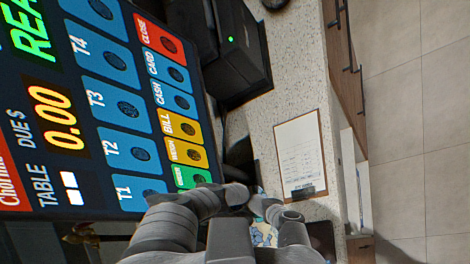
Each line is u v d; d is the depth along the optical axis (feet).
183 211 0.359
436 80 3.481
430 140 3.701
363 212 4.074
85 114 0.747
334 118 1.690
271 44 1.493
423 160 3.811
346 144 2.702
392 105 3.806
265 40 1.490
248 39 1.335
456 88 3.405
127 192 0.839
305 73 1.446
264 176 1.764
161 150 0.925
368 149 4.132
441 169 3.735
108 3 0.786
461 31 3.230
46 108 0.679
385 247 4.437
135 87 0.852
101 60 0.775
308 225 1.691
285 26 1.428
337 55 1.970
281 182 1.702
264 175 1.762
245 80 1.498
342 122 2.518
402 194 4.076
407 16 3.441
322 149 1.510
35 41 0.660
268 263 0.255
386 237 4.382
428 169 3.812
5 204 0.625
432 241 4.057
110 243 9.006
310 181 1.597
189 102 1.009
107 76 0.788
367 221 4.083
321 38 1.363
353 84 2.738
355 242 2.349
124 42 0.823
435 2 3.271
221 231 0.206
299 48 1.425
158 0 1.746
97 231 9.217
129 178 0.843
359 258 2.534
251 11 1.495
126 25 0.827
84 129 0.746
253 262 0.190
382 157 4.066
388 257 4.461
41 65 0.670
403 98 3.717
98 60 0.769
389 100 3.807
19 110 0.640
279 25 1.442
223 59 1.315
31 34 0.654
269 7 1.441
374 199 4.303
